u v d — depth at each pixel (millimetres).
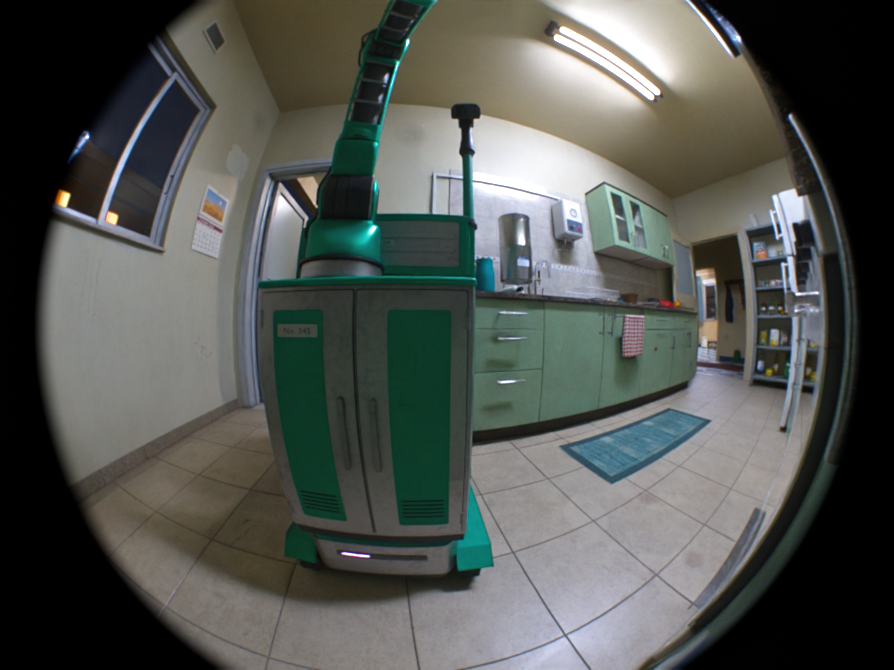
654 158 1867
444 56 1141
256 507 554
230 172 1098
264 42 579
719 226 1835
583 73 1092
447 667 149
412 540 388
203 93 486
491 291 1248
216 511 438
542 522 634
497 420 1283
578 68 1055
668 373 1660
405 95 1584
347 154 392
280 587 278
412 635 236
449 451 386
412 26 225
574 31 696
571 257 2039
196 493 463
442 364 382
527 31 810
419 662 159
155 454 507
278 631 143
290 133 1485
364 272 410
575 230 1832
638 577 282
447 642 219
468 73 1327
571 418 1477
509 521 663
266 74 909
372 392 371
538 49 967
